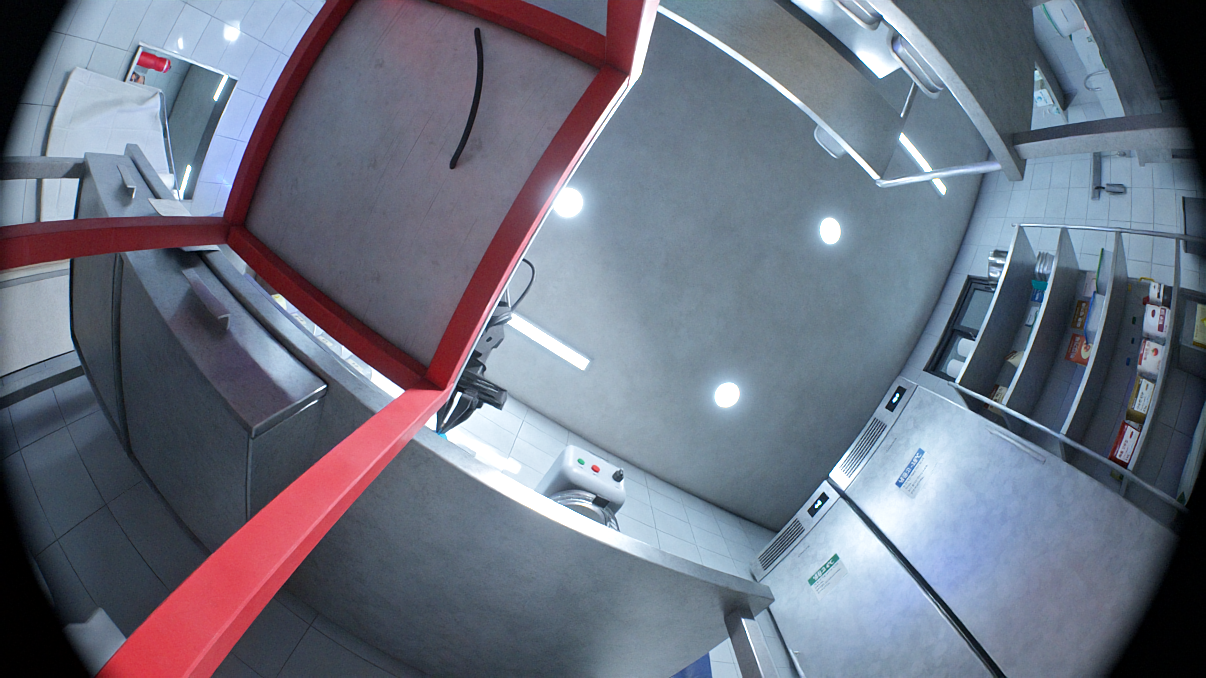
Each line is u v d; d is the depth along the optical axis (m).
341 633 0.528
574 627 0.501
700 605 0.494
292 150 0.367
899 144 1.947
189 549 0.381
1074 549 0.310
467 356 0.423
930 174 0.619
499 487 0.449
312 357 0.414
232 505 0.304
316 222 0.388
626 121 1.975
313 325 1.234
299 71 0.326
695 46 1.875
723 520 2.289
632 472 2.271
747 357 2.245
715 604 0.495
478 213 0.392
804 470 2.423
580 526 0.467
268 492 0.331
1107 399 0.573
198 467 0.294
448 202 0.389
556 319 2.189
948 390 1.772
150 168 0.354
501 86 0.364
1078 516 0.356
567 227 2.090
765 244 2.114
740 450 2.371
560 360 2.235
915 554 0.951
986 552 0.657
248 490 0.284
